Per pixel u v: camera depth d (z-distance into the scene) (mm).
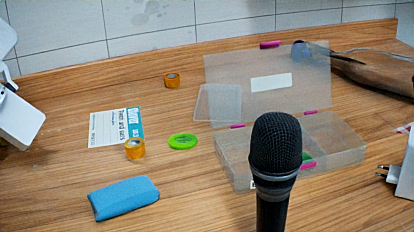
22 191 577
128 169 623
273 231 408
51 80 831
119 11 834
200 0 883
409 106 756
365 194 546
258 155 363
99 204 534
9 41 542
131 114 770
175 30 897
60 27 805
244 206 543
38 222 519
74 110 795
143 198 542
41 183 594
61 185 590
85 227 513
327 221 507
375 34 1069
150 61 891
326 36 1016
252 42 954
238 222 517
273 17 963
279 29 983
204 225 514
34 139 705
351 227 494
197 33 918
